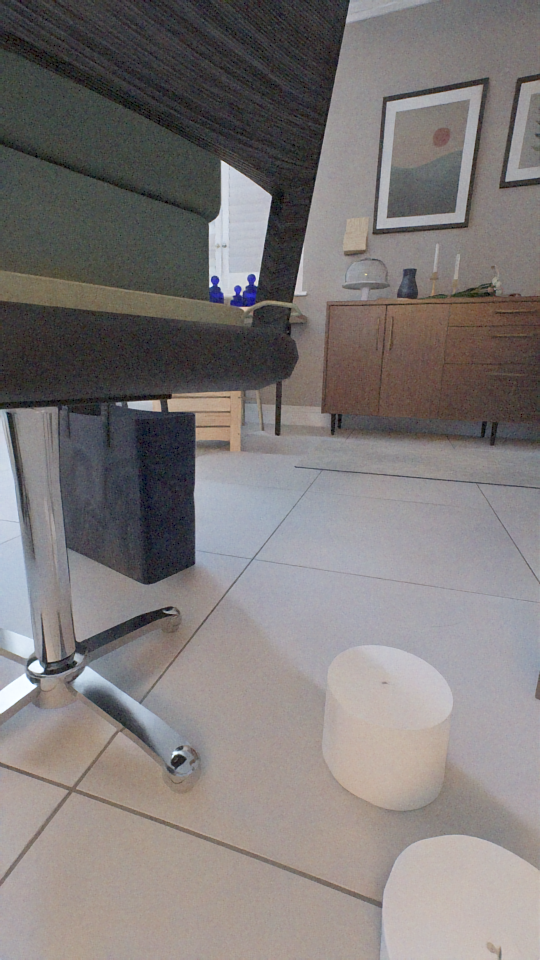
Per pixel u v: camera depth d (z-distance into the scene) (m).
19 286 0.301
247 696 0.593
